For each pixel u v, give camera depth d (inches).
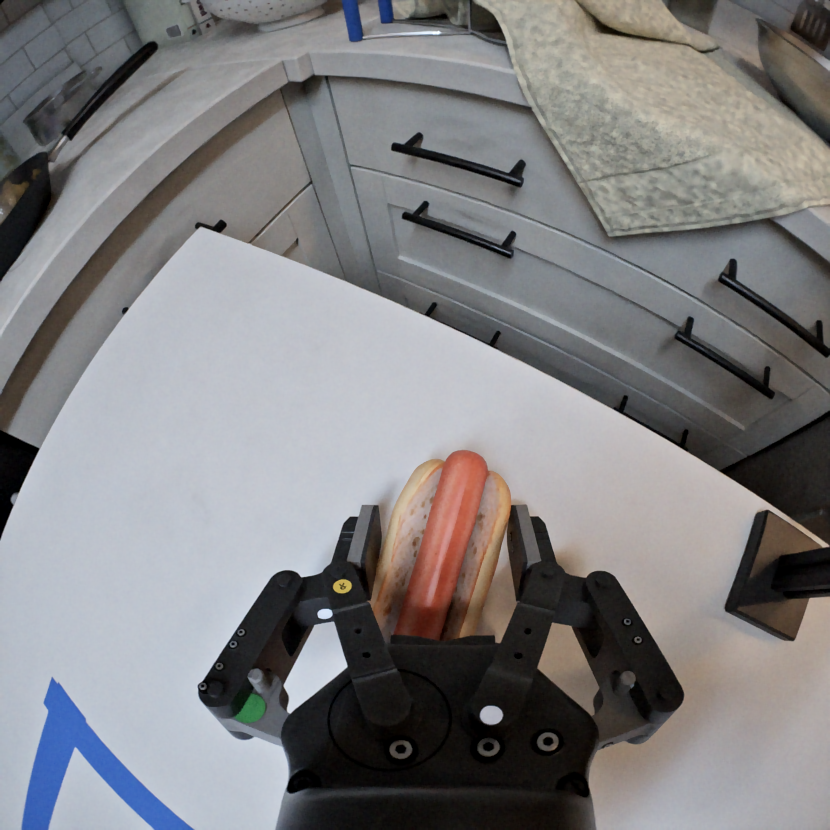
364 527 6.33
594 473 7.82
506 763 2.92
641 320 19.68
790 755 4.55
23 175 11.53
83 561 7.92
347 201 23.76
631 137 10.33
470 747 3.12
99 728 6.27
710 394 20.67
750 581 6.18
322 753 3.06
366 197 22.57
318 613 5.29
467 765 2.94
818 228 8.25
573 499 7.68
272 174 18.10
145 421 9.12
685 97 9.88
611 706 3.51
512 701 3.29
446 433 8.38
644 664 3.67
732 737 5.28
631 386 24.80
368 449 8.39
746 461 22.50
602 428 8.12
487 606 7.13
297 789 2.68
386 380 8.90
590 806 2.17
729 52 13.86
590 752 2.92
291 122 17.14
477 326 29.15
